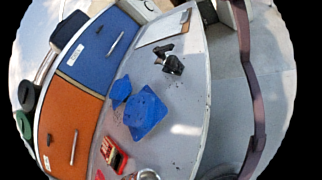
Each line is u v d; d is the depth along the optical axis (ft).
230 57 2.887
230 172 0.331
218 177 0.336
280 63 1.095
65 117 0.958
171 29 1.220
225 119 0.775
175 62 0.687
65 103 1.004
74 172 0.684
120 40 1.877
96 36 1.484
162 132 0.619
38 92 0.814
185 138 0.497
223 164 0.477
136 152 0.646
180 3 4.888
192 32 0.933
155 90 0.877
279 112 0.283
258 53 2.001
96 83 1.439
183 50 0.892
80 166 0.836
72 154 0.780
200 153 0.404
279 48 1.118
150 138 0.649
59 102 0.932
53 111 0.827
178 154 0.461
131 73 1.343
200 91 0.595
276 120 0.286
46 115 0.718
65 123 0.933
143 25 2.353
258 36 2.077
